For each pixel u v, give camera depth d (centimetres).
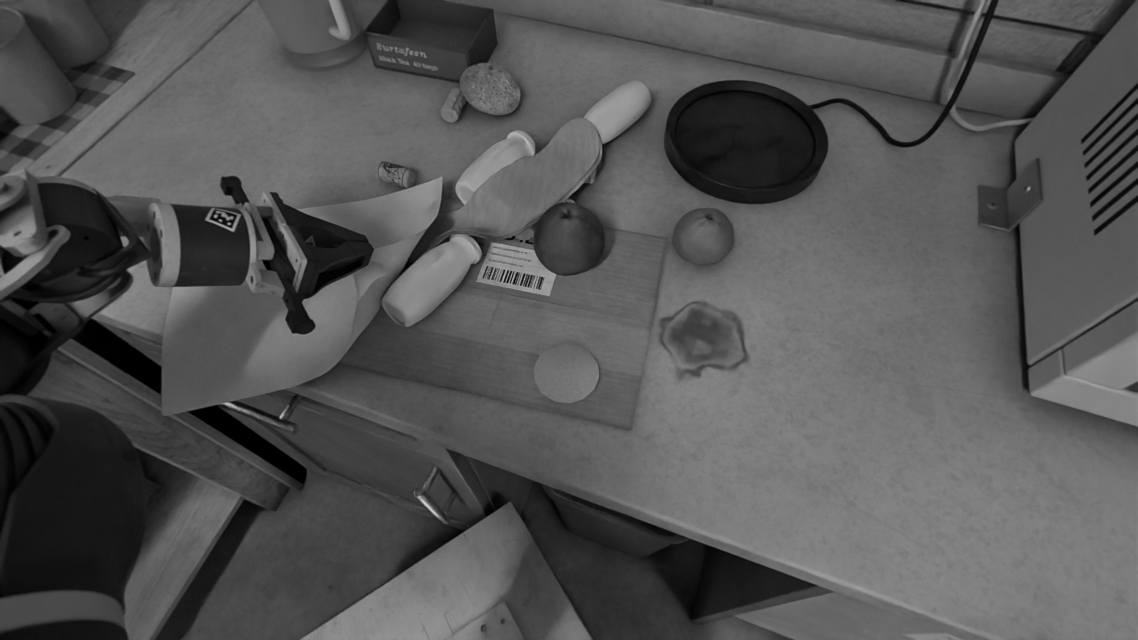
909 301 55.5
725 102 68.2
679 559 126.8
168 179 64.8
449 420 49.7
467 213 59.6
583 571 125.7
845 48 68.4
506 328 53.9
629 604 122.3
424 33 75.9
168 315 55.4
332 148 67.1
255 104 71.3
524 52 76.1
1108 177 47.1
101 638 17.7
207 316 55.2
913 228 60.1
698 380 51.4
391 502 133.6
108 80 73.9
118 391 84.4
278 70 74.7
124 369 151.6
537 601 80.4
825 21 68.2
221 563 127.3
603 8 74.9
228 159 66.4
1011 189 61.3
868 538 44.4
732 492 46.3
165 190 64.0
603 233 54.1
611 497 46.3
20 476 18.7
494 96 67.0
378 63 73.9
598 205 62.2
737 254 58.6
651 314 54.5
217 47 77.3
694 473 47.1
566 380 50.0
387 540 129.4
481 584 81.6
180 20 80.6
